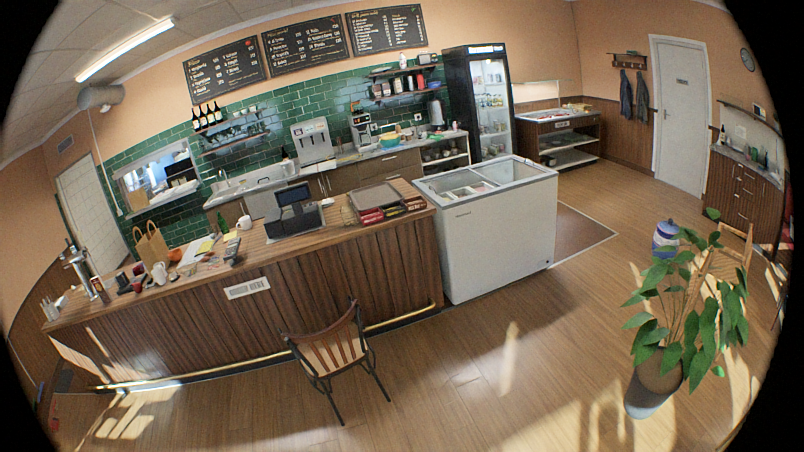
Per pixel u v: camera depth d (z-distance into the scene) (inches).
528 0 146.63
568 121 157.48
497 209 85.76
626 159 163.78
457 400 67.97
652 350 37.67
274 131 144.62
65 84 62.16
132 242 141.39
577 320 79.60
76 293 73.86
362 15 131.09
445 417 64.49
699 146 105.70
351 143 157.05
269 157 148.95
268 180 134.95
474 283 94.24
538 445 52.02
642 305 75.45
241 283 72.99
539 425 56.25
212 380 83.39
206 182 143.85
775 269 49.93
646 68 120.16
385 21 135.03
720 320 31.15
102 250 159.11
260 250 74.73
